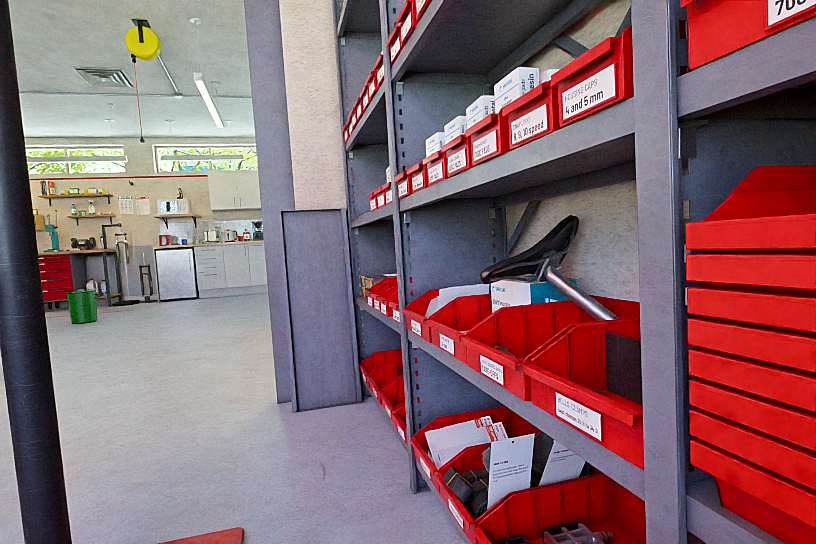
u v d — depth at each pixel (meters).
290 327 2.061
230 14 4.714
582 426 0.532
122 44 5.092
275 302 2.134
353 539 1.121
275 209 2.113
